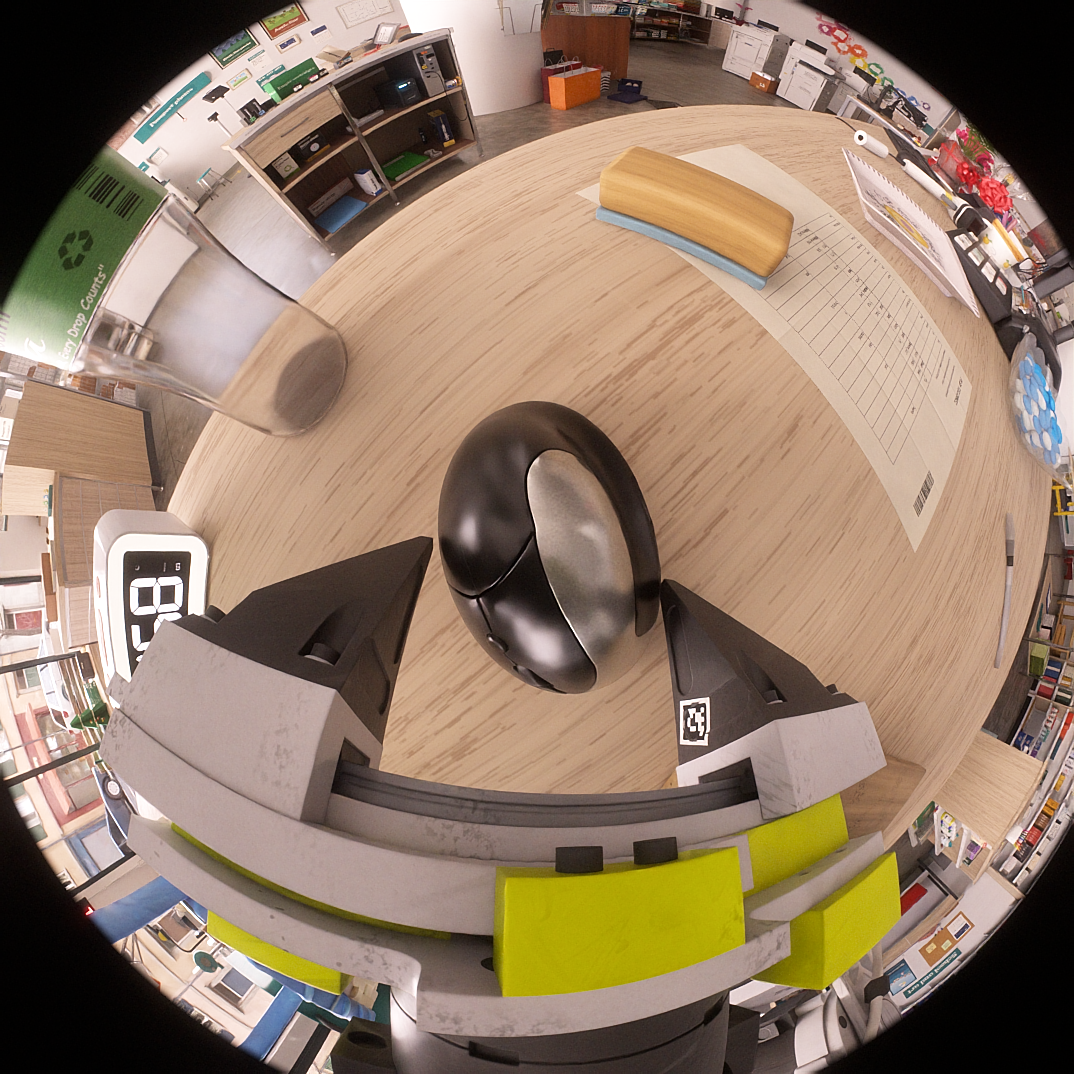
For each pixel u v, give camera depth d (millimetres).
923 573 119
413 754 139
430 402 137
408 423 137
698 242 116
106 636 71
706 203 92
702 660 82
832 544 125
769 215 89
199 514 149
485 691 136
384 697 69
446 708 138
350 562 76
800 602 126
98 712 767
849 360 121
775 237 89
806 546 126
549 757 135
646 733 132
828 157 109
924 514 118
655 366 130
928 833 696
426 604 137
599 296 131
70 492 485
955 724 112
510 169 133
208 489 149
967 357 107
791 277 123
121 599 82
